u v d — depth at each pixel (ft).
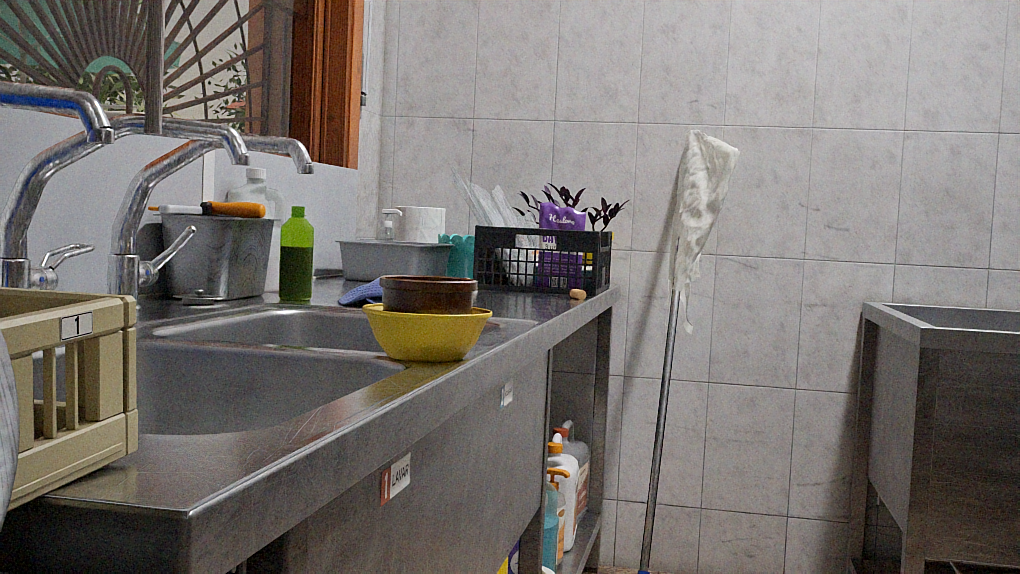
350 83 9.410
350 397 3.073
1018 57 9.288
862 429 9.544
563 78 10.094
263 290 6.536
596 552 9.994
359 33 9.516
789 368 9.811
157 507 1.810
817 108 9.646
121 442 2.074
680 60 9.868
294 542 2.395
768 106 9.731
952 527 7.071
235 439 2.431
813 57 9.630
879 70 9.523
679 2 9.843
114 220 5.184
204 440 2.405
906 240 9.550
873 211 9.594
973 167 9.407
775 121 9.725
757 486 9.923
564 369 10.233
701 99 9.847
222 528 1.919
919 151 9.490
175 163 5.112
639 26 9.927
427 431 3.310
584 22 10.027
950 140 9.433
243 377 4.130
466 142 10.314
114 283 5.152
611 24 9.978
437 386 3.401
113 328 2.026
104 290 5.649
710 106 9.834
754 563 9.964
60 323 1.860
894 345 8.543
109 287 5.167
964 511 7.051
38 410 2.130
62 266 5.271
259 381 4.117
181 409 4.186
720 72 9.801
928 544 7.107
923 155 9.485
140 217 5.195
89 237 5.485
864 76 9.551
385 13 10.409
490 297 7.360
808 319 9.755
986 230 9.411
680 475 10.061
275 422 4.108
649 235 10.006
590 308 7.636
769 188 9.766
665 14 9.874
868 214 9.604
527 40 10.144
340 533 2.730
